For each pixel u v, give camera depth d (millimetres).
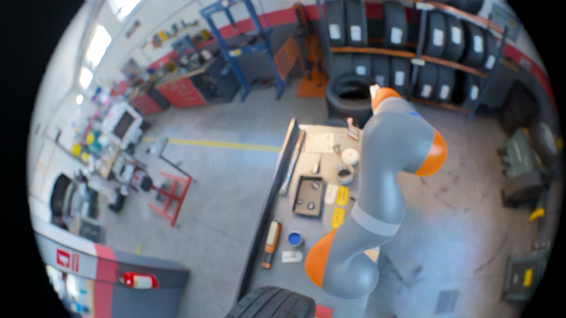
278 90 2947
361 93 2093
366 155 380
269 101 2863
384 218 371
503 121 1473
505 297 628
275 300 420
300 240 881
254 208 2065
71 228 2156
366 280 421
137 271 1146
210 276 1788
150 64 3134
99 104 5503
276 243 961
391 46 1469
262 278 884
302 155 1178
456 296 1026
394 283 1339
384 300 1287
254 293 440
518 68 872
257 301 400
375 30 1804
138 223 2475
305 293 799
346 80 1845
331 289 439
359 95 2136
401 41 1341
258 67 2972
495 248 1043
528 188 752
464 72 1437
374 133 358
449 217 1436
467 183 1504
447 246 1317
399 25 1201
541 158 599
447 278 1165
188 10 1876
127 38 2244
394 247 1502
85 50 2145
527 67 697
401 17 1147
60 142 3873
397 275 1367
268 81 2939
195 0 1691
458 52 1095
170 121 3608
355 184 1004
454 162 1662
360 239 403
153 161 3108
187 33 2343
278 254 930
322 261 463
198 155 2735
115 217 2791
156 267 1388
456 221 1388
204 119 3157
